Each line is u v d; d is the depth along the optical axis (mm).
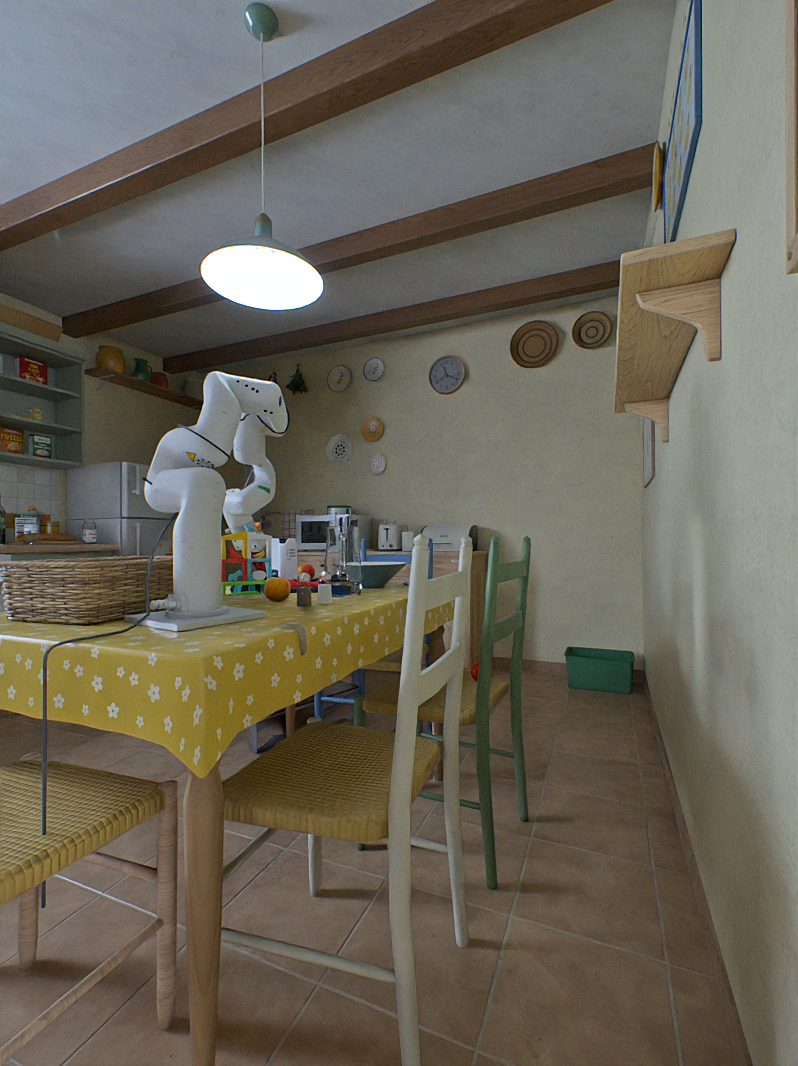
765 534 659
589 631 3197
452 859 1096
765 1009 704
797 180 506
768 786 665
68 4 1439
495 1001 966
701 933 1128
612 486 3149
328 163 2033
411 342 3714
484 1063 854
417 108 1781
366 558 2367
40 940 1127
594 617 3186
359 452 3886
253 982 1012
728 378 848
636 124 1862
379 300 3187
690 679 1293
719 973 962
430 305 3198
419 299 3178
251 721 781
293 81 1628
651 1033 904
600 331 3171
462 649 1099
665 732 1913
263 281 1585
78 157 1998
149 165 1894
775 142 608
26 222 2220
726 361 860
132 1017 943
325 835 822
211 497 1010
